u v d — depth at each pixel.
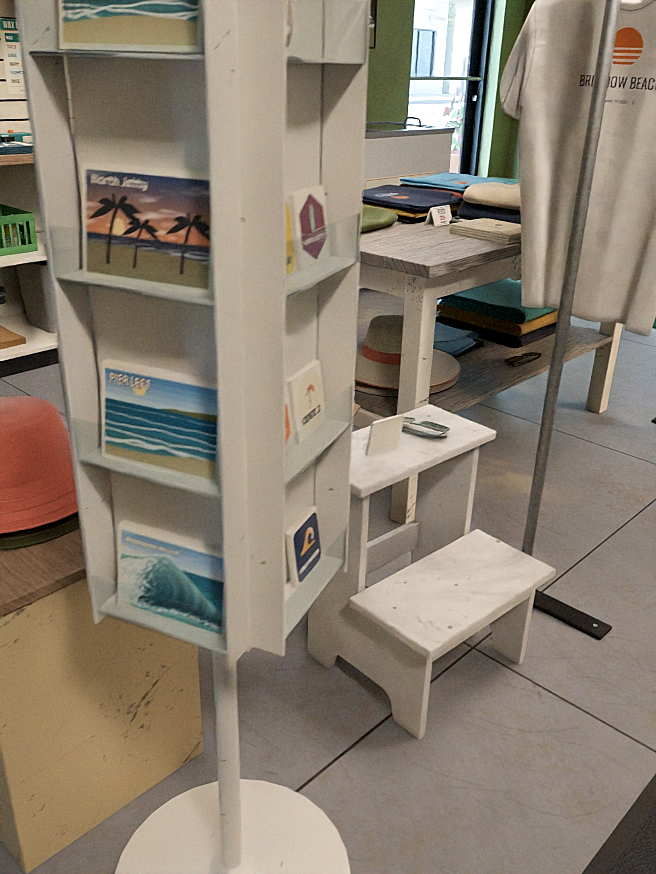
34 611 1.138
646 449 2.794
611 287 1.715
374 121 4.909
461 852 1.349
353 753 1.535
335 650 1.701
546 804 1.441
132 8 0.669
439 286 2.053
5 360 3.226
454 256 2.013
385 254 2.012
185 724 1.462
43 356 3.343
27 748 1.208
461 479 1.748
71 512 1.245
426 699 1.533
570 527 2.308
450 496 1.787
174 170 0.728
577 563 2.142
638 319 1.675
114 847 1.340
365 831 1.380
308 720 1.608
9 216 3.103
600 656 1.807
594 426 2.961
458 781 1.482
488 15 5.612
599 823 1.408
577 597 2.005
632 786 1.482
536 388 3.292
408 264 1.957
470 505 1.761
